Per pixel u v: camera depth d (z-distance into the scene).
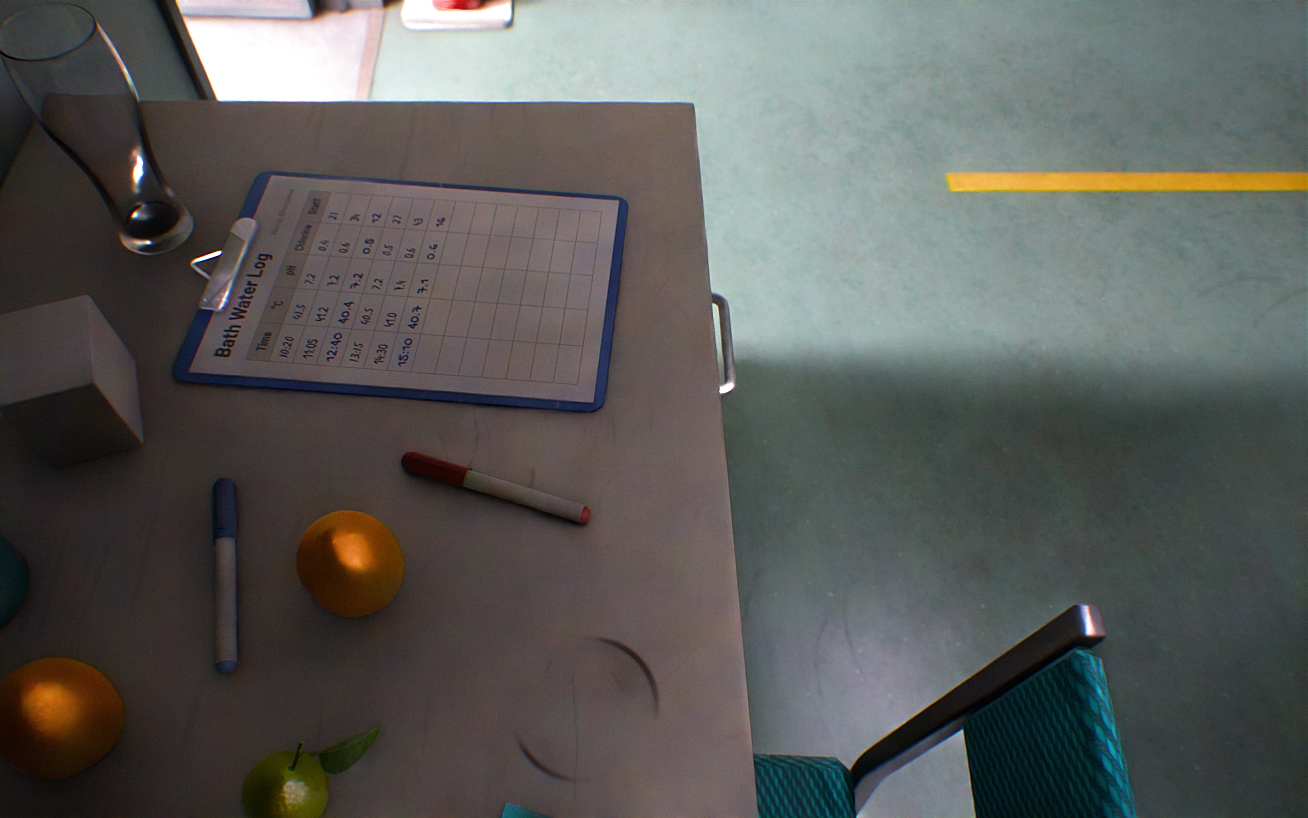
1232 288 1.768
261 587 0.606
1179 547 1.467
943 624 1.385
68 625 0.588
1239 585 1.435
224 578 0.596
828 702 1.317
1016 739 0.581
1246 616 1.407
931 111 2.020
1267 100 2.076
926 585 1.418
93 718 0.500
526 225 0.783
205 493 0.642
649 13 2.180
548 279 0.752
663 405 0.694
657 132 0.858
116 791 0.536
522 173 0.823
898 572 1.429
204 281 0.745
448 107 0.868
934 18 2.204
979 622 1.389
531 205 0.796
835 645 1.362
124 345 0.683
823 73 2.080
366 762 0.549
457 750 0.555
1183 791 1.266
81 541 0.620
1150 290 1.758
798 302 1.716
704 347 0.725
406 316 0.727
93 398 0.608
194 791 0.538
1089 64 2.127
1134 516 1.494
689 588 0.615
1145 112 2.041
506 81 2.031
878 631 1.376
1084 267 1.785
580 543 0.631
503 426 0.679
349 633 0.592
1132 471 1.540
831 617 1.386
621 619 0.602
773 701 1.315
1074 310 1.726
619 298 0.749
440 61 2.061
